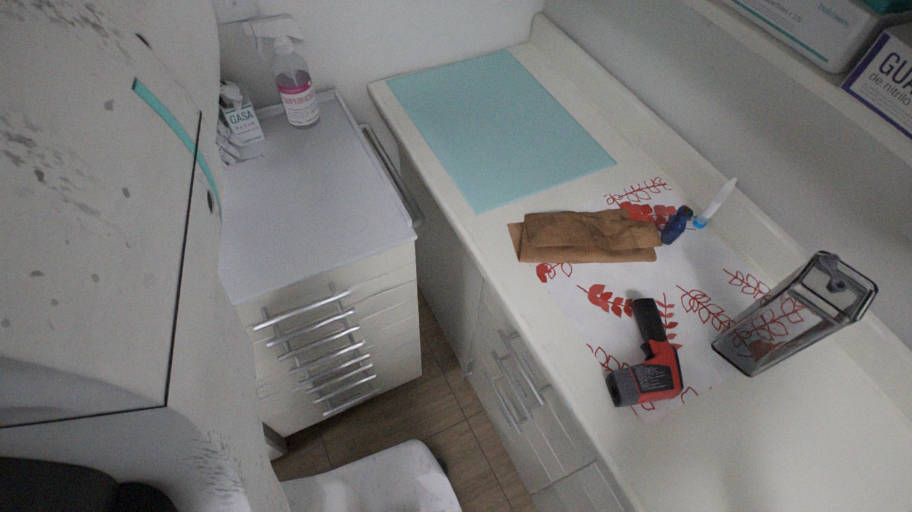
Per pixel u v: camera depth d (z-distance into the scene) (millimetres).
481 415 1466
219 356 88
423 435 1426
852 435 613
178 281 69
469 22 1019
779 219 737
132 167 65
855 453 600
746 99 714
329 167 877
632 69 902
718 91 752
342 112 967
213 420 81
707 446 601
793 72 506
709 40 733
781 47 512
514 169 873
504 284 731
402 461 1030
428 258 1359
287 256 761
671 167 861
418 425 1443
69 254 51
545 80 1034
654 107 887
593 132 940
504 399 1166
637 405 628
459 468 1376
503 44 1111
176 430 69
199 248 79
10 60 53
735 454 596
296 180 856
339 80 989
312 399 1179
